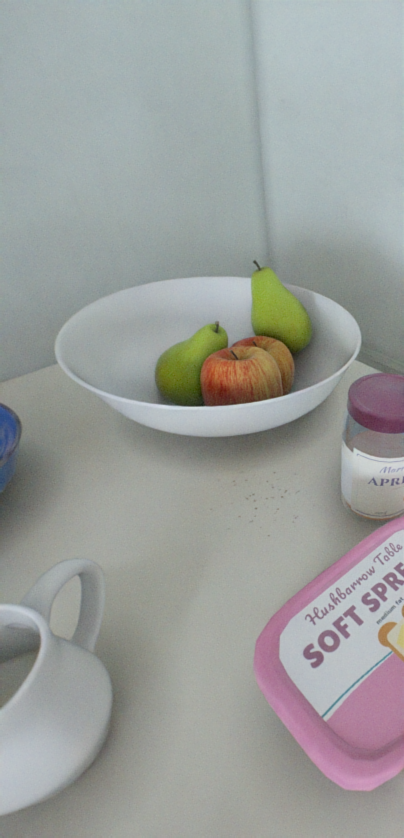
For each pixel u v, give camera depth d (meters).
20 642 0.221
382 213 0.888
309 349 0.539
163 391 0.428
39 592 0.213
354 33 0.745
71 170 0.690
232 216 0.975
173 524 0.360
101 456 0.408
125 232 0.798
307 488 0.410
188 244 0.914
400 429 0.318
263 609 0.313
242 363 0.378
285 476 0.418
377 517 0.380
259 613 0.311
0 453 0.368
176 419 0.347
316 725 0.196
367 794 0.240
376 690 0.212
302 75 0.831
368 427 0.319
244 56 0.847
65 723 0.198
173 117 0.785
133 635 0.288
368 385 0.343
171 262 0.898
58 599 0.300
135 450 0.419
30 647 0.229
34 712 0.183
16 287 0.694
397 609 0.246
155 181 0.805
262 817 0.227
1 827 0.212
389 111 0.779
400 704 0.208
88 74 0.658
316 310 0.539
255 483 0.406
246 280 0.547
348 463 0.354
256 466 0.424
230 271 1.034
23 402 0.452
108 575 0.318
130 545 0.339
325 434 0.475
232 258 1.023
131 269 0.835
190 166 0.848
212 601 0.313
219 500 0.385
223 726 0.255
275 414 0.377
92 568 0.244
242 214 0.995
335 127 0.848
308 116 0.867
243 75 0.861
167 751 0.243
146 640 0.287
